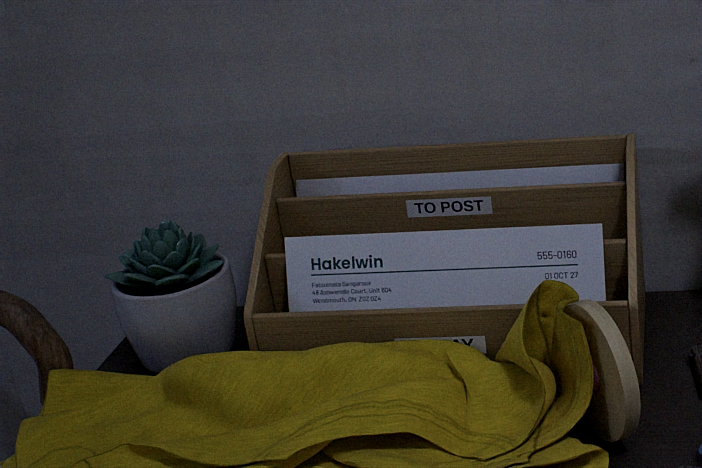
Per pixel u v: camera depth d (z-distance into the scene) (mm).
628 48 803
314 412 677
